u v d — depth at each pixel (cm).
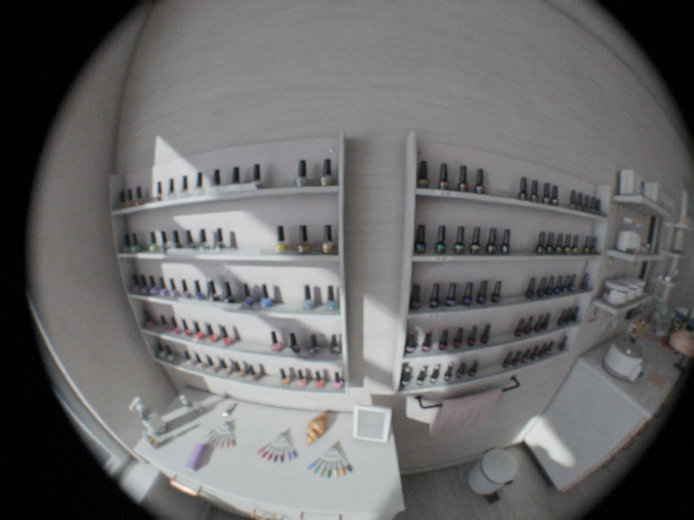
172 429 35.2
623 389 36.2
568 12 24.6
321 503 27.2
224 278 45.5
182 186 35.8
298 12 29.7
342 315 43.2
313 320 49.3
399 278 48.3
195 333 48.3
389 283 48.5
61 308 17.6
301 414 56.5
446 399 61.3
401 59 35.5
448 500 58.6
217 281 45.6
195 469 26.3
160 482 26.1
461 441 73.0
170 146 36.3
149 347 44.4
